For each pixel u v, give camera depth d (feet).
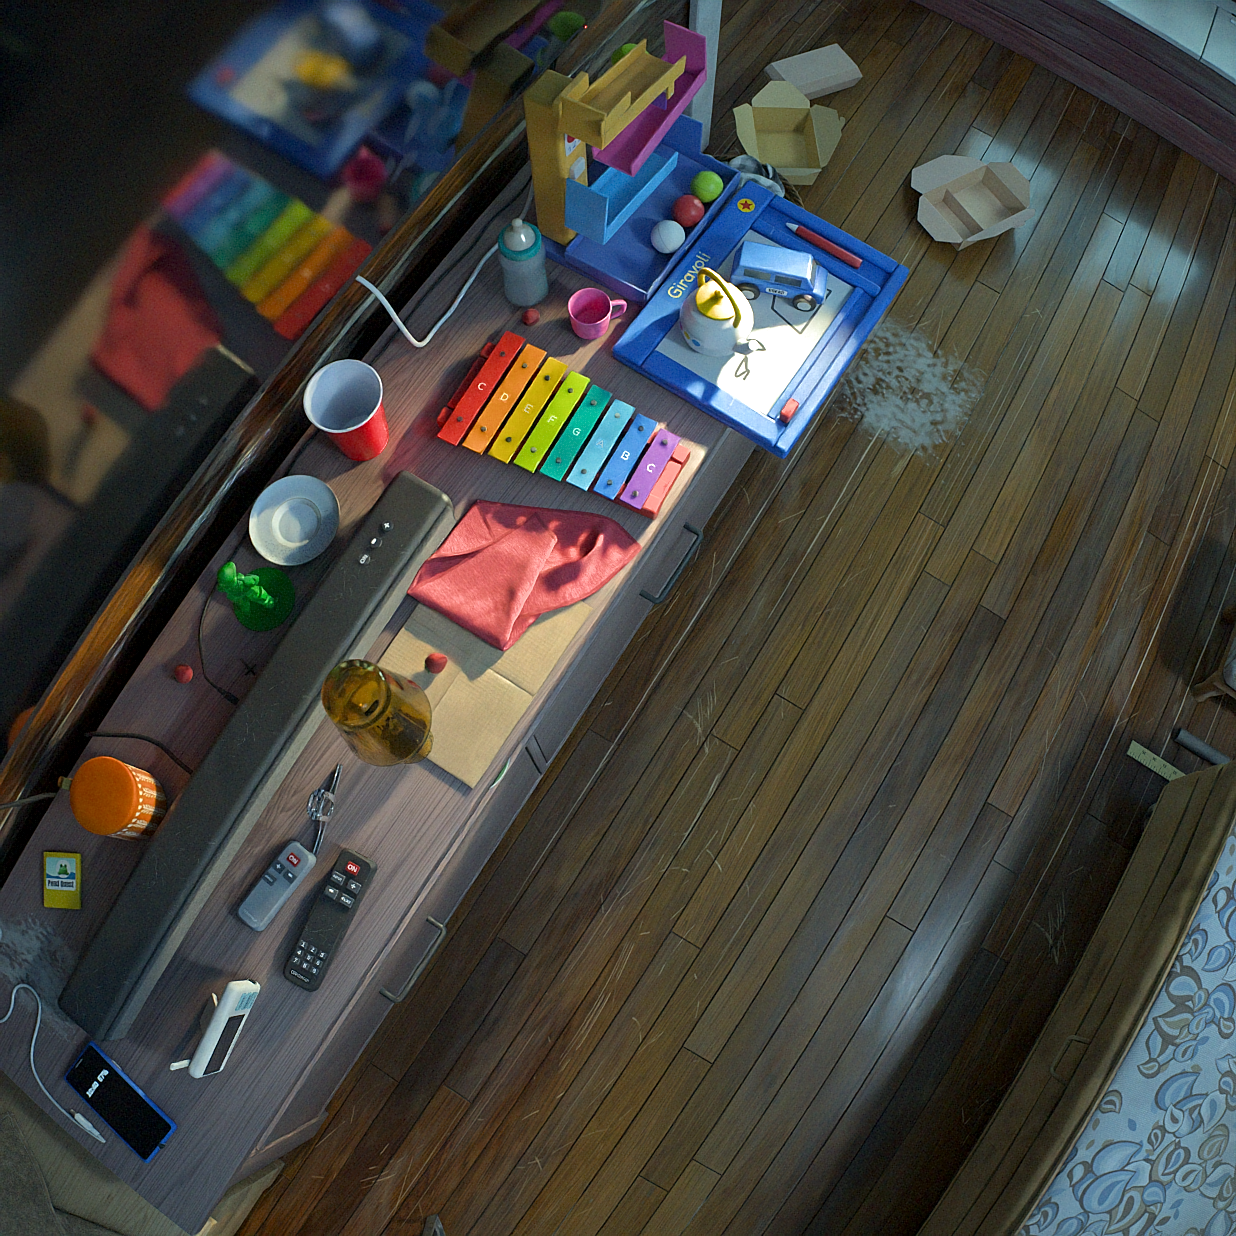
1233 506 6.480
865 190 7.202
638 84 3.906
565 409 4.360
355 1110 5.490
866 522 6.453
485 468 4.399
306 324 3.448
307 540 4.288
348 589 4.043
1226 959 4.331
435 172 3.611
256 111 2.333
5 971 3.793
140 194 2.122
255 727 3.892
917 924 5.769
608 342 4.563
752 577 6.360
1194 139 7.204
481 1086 5.538
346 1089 5.524
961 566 6.397
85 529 2.826
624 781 6.025
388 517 4.125
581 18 3.819
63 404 2.351
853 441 6.608
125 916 3.682
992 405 6.681
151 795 3.846
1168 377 6.757
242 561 4.296
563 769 6.046
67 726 4.165
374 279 4.560
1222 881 4.459
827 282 4.535
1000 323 6.862
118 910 3.688
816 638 6.250
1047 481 6.529
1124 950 4.918
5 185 1.663
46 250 1.924
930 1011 5.624
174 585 4.427
